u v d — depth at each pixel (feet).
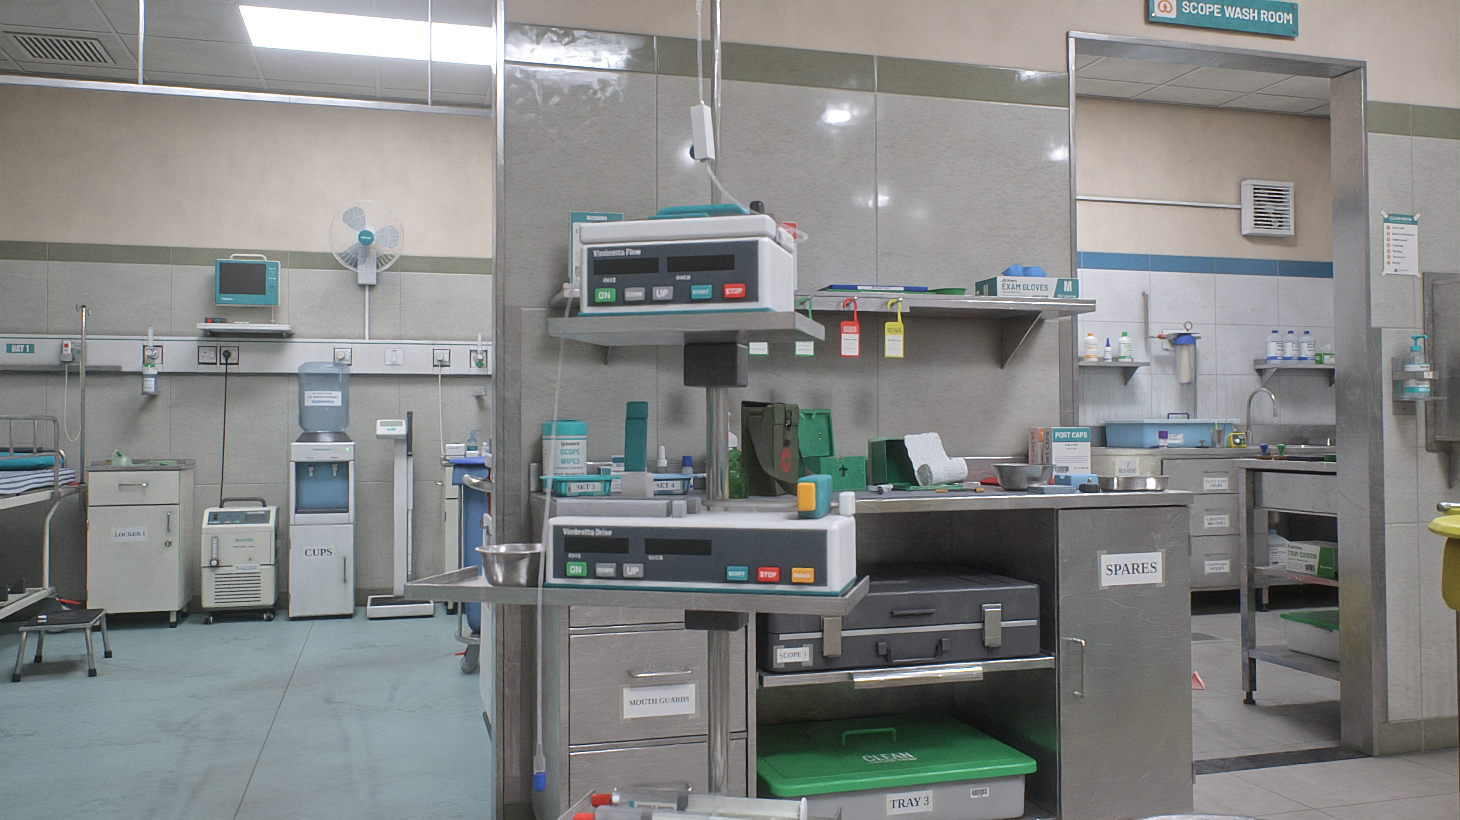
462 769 11.241
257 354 21.023
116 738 12.419
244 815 9.931
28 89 20.256
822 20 10.123
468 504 15.684
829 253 10.067
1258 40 11.391
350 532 20.176
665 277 3.629
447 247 22.166
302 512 20.047
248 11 17.270
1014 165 10.588
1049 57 10.739
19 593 18.246
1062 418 10.654
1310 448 20.712
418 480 21.894
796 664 8.067
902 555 10.116
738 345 4.075
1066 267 10.712
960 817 8.465
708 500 3.937
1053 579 8.679
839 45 10.161
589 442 9.447
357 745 12.106
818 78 10.078
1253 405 22.833
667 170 9.684
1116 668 8.734
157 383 20.692
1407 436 11.754
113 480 19.002
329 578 20.063
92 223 20.483
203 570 19.599
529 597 3.684
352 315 21.638
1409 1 11.922
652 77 9.668
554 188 9.419
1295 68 11.737
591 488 8.568
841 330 9.130
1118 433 21.281
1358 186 11.727
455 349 21.994
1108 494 8.708
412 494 21.359
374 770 11.220
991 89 10.542
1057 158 10.713
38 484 17.715
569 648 7.670
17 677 15.215
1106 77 20.807
